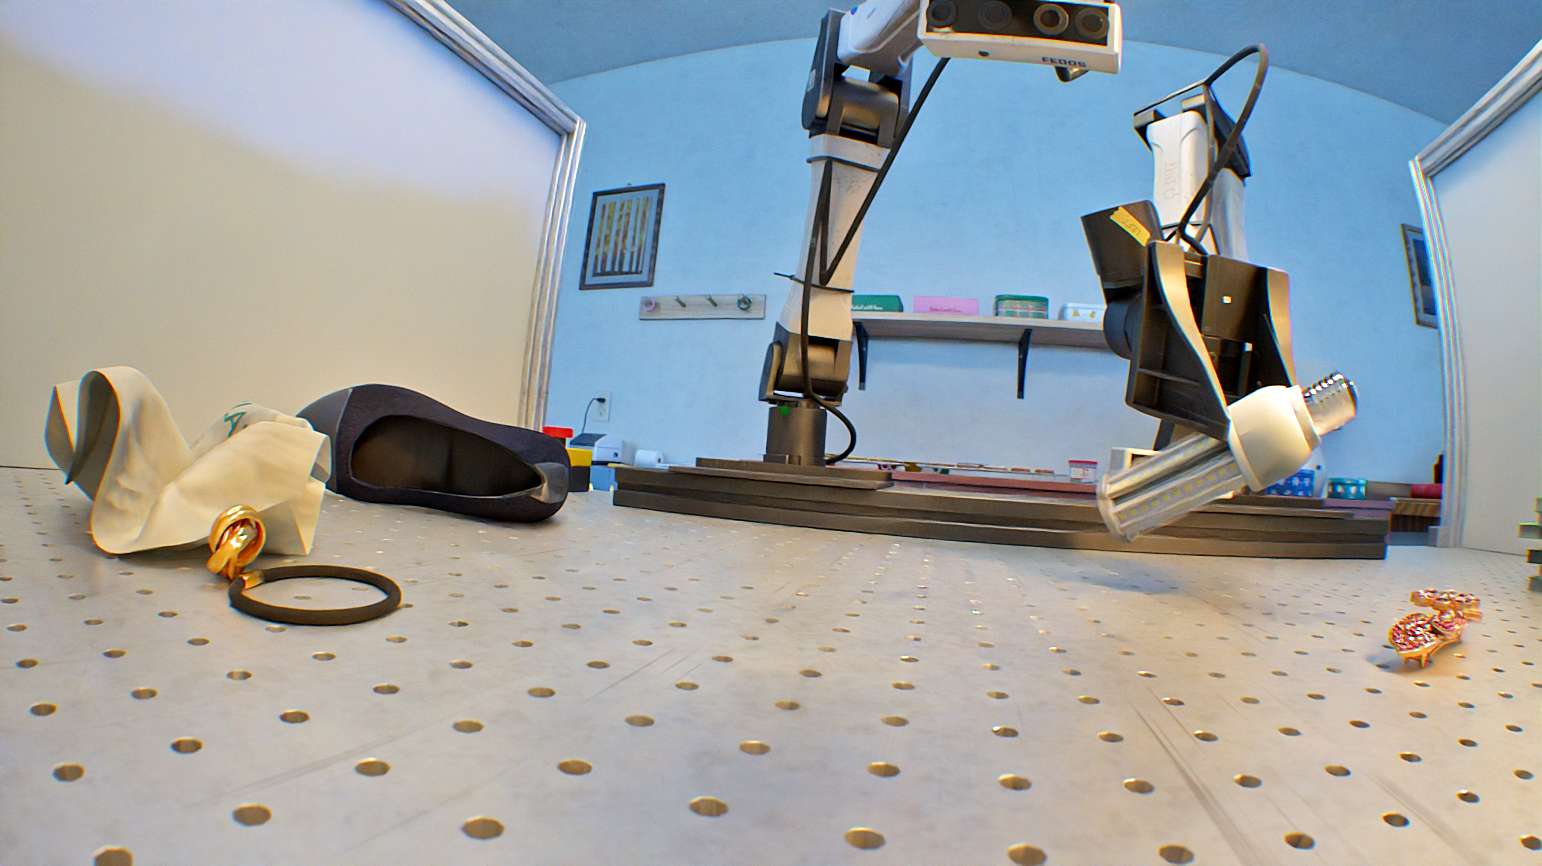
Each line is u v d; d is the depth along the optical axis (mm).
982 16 209
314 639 127
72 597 93
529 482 428
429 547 275
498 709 113
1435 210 436
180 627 105
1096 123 1811
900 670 164
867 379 2035
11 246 185
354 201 526
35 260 211
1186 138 434
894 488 599
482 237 729
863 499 539
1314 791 68
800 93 2173
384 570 214
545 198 844
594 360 2372
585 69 2461
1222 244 475
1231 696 125
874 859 74
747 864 72
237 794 58
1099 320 1626
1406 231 1333
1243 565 378
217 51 324
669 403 2257
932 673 161
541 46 2258
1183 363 281
